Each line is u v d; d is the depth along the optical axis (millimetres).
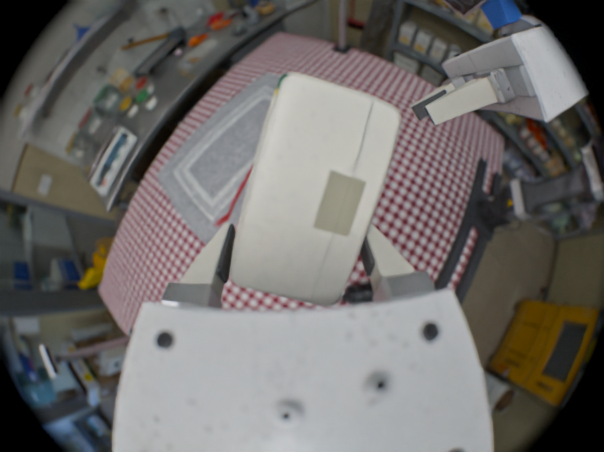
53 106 373
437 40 773
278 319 50
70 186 748
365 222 84
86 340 1127
